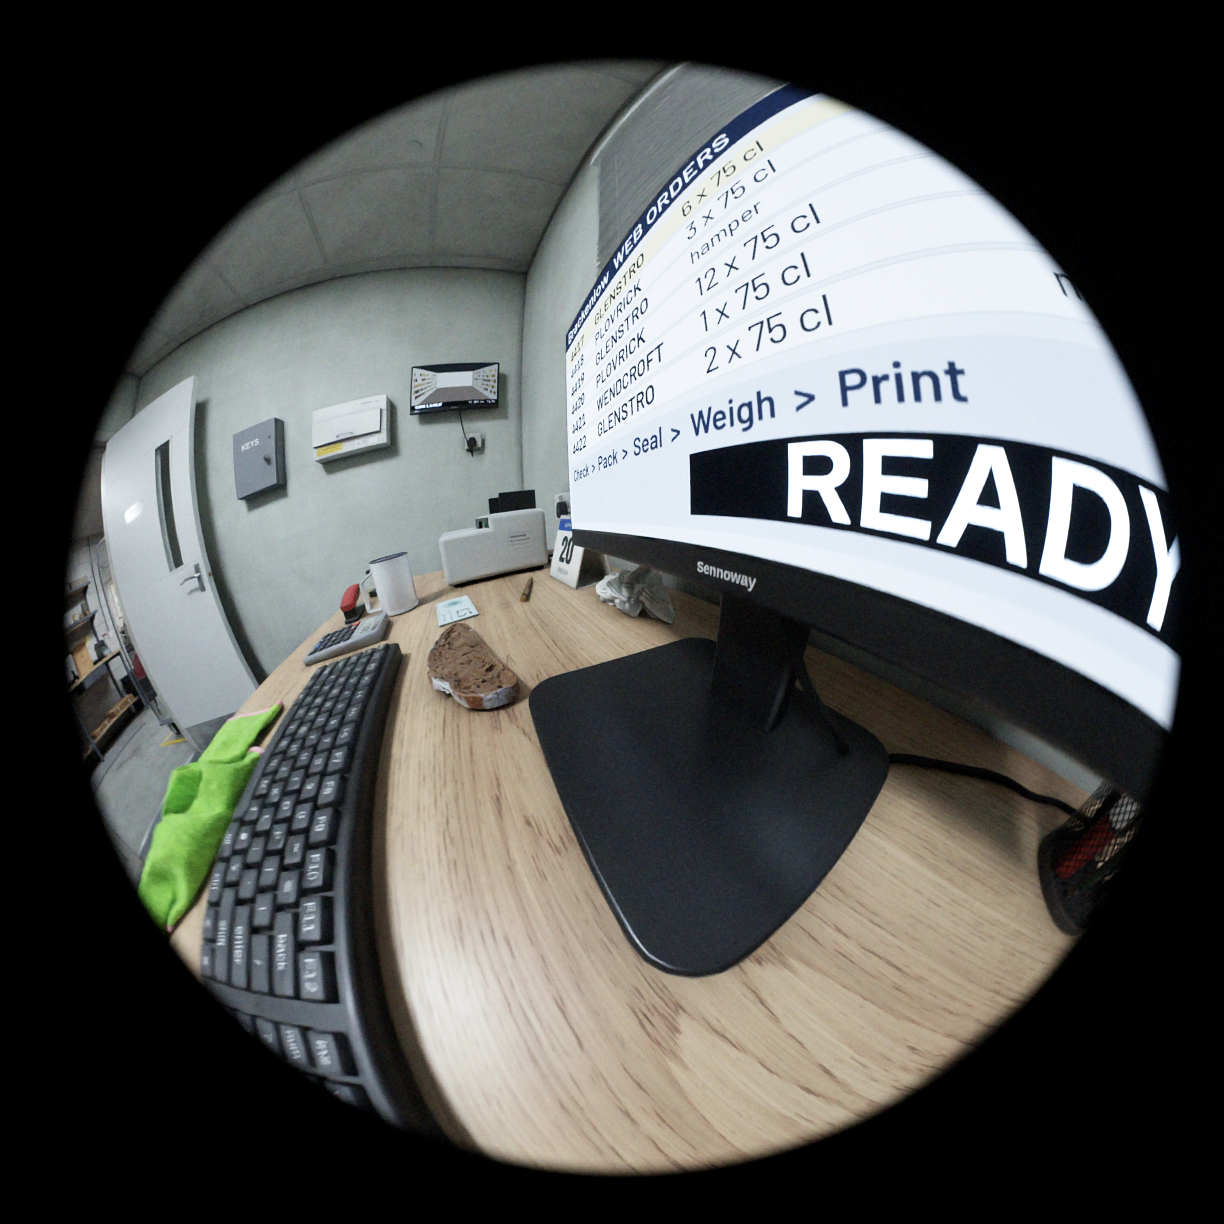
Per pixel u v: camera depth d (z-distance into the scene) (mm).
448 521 1197
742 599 112
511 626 333
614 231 210
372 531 968
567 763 133
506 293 753
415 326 620
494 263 577
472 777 130
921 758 96
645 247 69
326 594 890
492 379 953
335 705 138
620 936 58
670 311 85
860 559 59
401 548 1093
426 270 439
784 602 91
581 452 238
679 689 193
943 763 84
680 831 93
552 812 116
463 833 95
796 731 138
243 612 546
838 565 67
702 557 128
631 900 65
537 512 572
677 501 133
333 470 724
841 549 65
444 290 574
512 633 315
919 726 125
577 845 99
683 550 140
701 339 79
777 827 85
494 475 1243
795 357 52
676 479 129
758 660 142
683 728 155
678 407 110
